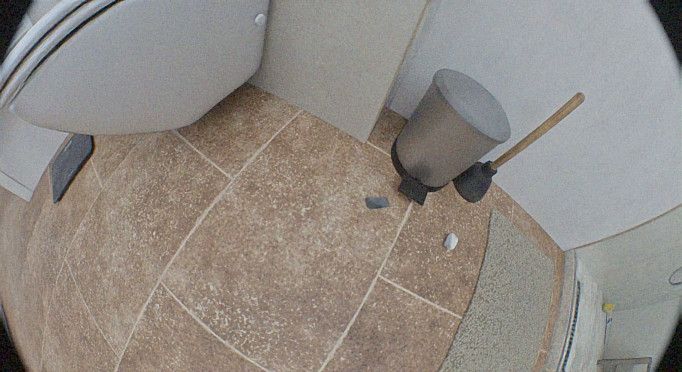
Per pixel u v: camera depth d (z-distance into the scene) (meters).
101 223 0.296
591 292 0.412
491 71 0.342
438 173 0.423
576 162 0.316
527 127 0.377
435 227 0.473
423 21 0.251
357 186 0.480
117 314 0.226
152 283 0.293
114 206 0.326
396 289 0.395
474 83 0.314
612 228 0.285
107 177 0.346
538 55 0.233
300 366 0.297
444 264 0.436
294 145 0.497
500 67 0.320
